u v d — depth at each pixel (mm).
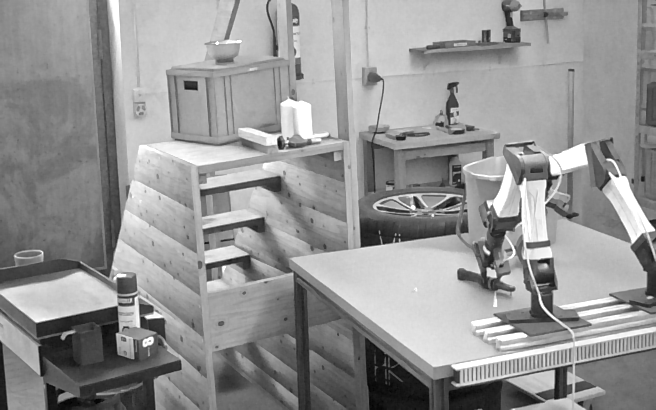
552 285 2885
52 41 6485
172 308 3994
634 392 4884
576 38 7548
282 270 4527
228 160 3669
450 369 2703
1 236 6549
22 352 3296
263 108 4101
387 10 6934
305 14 6715
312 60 6783
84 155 6671
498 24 7279
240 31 6565
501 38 7306
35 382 5277
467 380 2695
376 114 7022
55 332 3143
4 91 6421
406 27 7008
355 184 3924
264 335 3833
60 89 6549
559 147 7638
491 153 6795
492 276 3433
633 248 3044
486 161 3898
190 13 6424
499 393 4457
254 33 6602
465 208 4416
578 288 3276
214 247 5317
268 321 3833
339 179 3938
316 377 4365
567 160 3253
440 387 2722
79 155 6659
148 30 6340
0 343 3636
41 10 6431
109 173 6736
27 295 3523
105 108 6661
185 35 6433
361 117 6982
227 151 3838
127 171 6463
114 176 6751
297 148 3804
